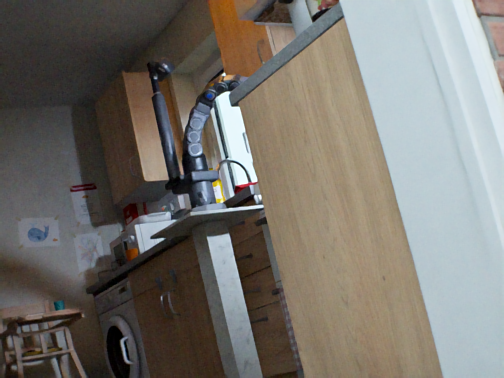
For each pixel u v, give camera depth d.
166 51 5.125
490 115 1.273
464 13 1.322
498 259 1.270
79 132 5.985
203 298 3.752
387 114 1.483
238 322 2.971
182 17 4.906
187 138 3.122
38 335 5.371
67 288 5.579
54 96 5.760
